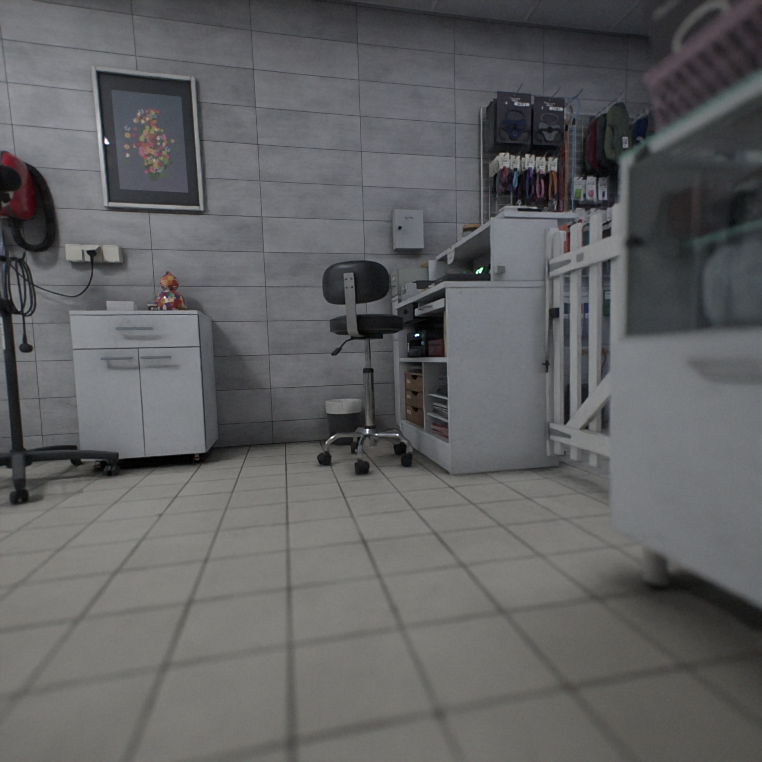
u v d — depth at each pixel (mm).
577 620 867
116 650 825
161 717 668
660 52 888
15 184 1926
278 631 859
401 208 2824
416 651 788
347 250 2771
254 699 693
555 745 600
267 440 2742
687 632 827
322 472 2025
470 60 2858
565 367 3124
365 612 911
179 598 992
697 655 767
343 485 1809
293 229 2699
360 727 635
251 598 979
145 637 859
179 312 2180
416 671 740
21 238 2328
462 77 2854
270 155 2649
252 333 2686
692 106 844
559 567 1076
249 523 1425
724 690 691
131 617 928
